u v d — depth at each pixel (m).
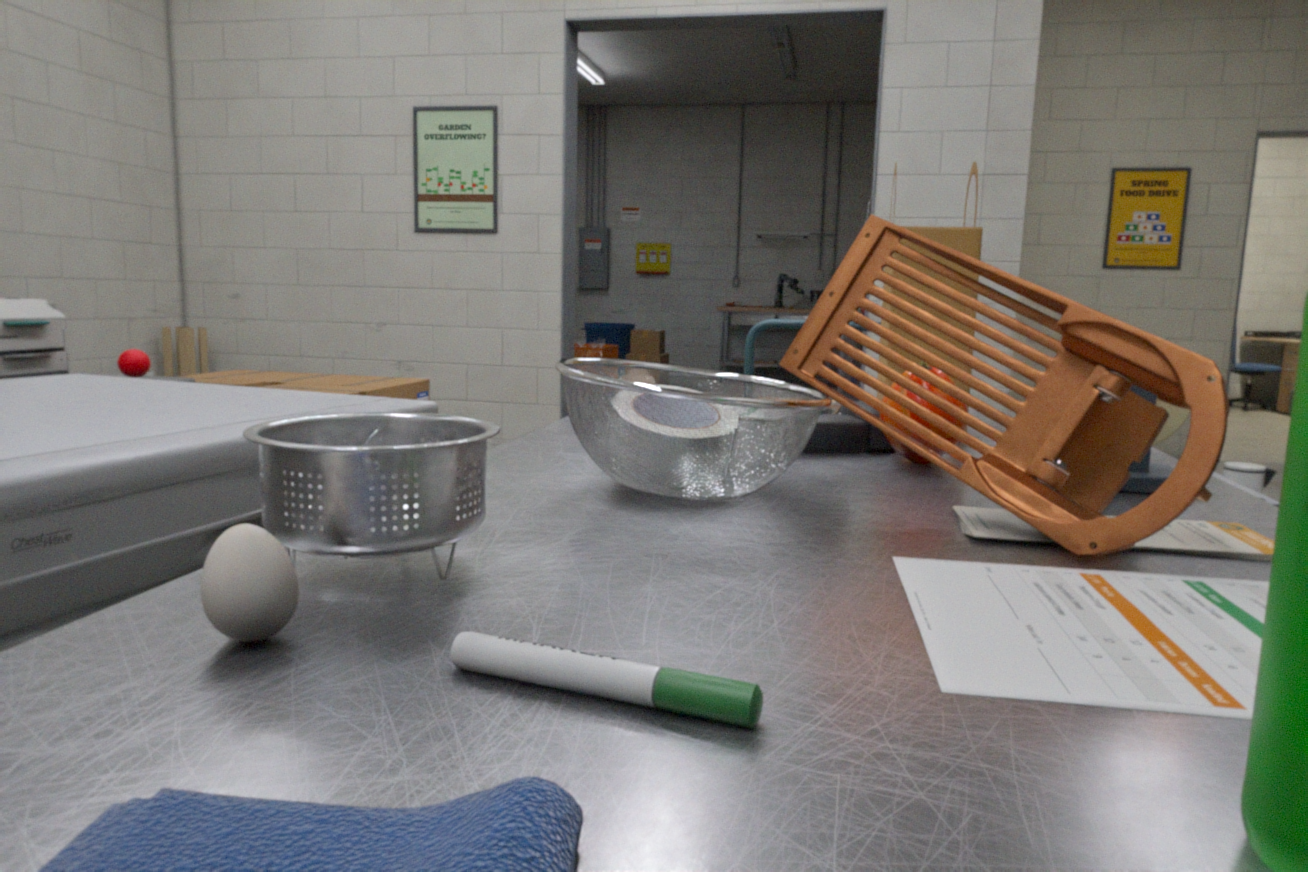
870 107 10.640
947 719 0.378
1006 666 0.434
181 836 0.272
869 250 0.785
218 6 5.048
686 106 11.056
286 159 5.094
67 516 0.729
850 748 0.351
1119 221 6.106
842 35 8.009
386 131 4.955
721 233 11.183
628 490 0.800
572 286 5.029
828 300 0.800
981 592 0.542
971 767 0.339
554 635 0.458
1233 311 6.049
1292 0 5.743
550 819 0.269
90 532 0.749
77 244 4.601
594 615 0.488
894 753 0.348
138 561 0.797
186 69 5.139
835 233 10.891
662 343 7.936
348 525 0.491
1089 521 0.617
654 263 11.391
